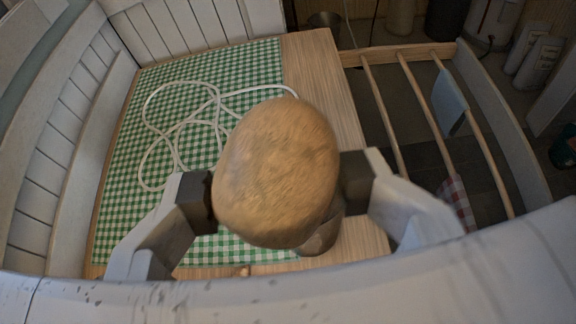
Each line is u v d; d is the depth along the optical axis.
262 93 0.582
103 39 0.595
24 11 0.308
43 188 0.393
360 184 0.080
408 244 0.065
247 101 0.577
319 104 0.542
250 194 0.066
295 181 0.066
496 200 1.221
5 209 0.282
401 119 1.576
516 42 1.406
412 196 0.070
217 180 0.075
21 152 0.330
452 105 0.607
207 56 0.691
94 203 0.513
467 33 1.850
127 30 0.656
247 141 0.069
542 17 1.323
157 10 0.621
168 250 0.076
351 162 0.085
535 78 1.407
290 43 0.661
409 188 0.073
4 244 0.266
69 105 0.478
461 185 0.471
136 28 0.657
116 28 0.641
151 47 0.725
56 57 0.415
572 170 1.171
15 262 0.290
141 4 0.594
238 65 0.646
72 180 0.454
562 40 1.122
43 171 0.395
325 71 0.589
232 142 0.073
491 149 1.371
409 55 0.698
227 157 0.072
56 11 0.396
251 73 0.622
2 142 0.291
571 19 1.032
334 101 0.541
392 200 0.075
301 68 0.605
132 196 0.504
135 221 0.474
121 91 0.654
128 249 0.063
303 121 0.070
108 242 0.459
